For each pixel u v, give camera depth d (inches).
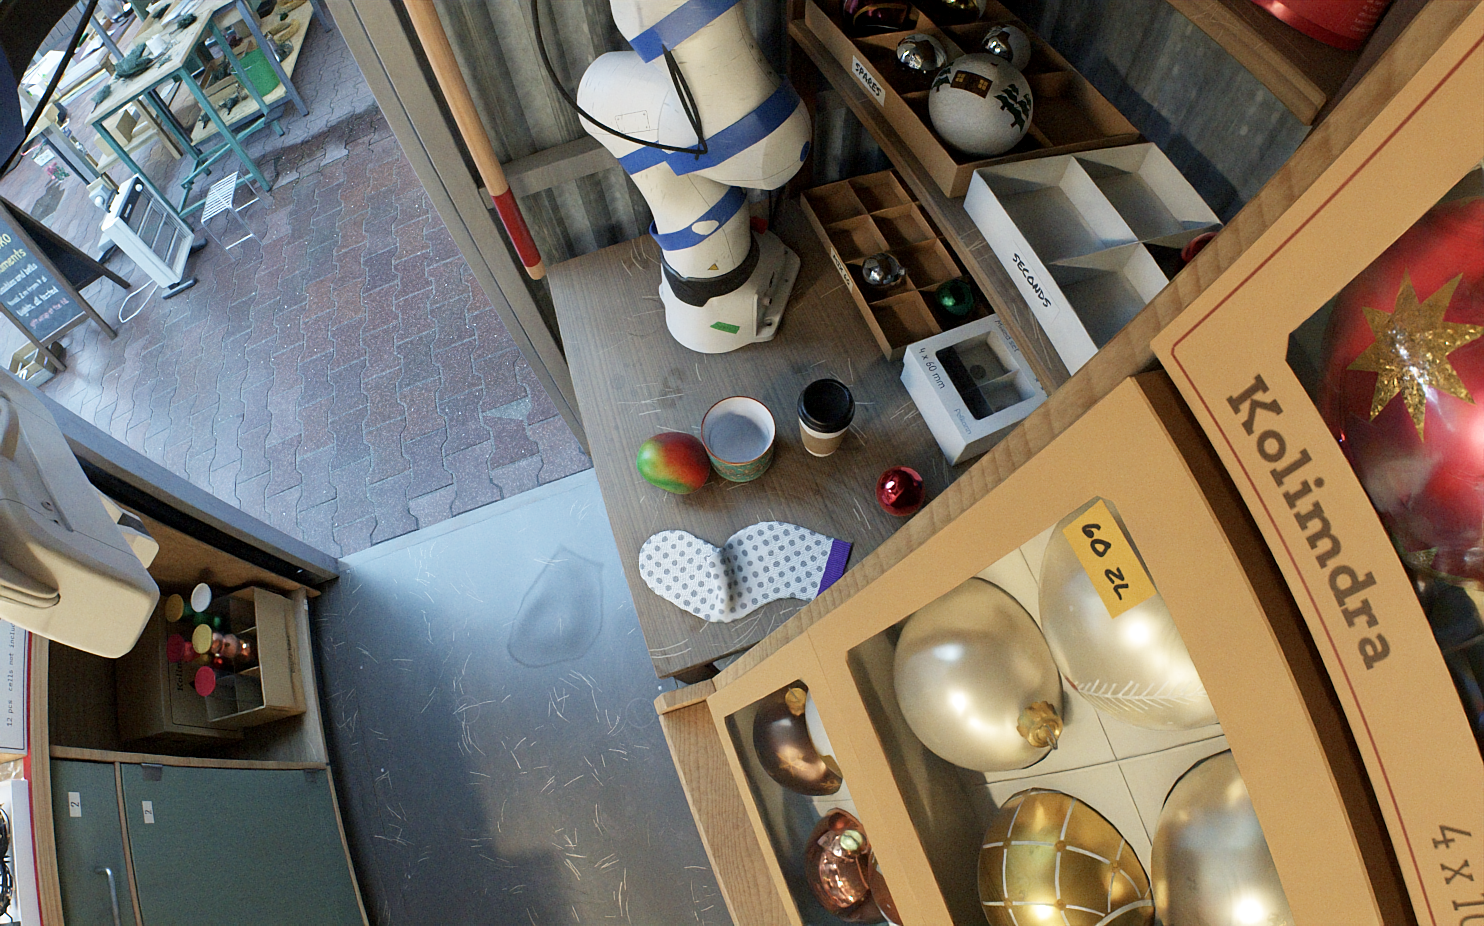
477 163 24.47
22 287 65.03
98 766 25.65
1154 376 5.94
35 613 5.23
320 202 91.10
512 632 61.01
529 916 48.85
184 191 90.27
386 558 64.35
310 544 65.22
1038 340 18.99
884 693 12.58
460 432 71.17
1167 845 6.53
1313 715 4.28
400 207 88.63
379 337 77.67
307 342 78.01
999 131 19.88
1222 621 5.09
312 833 44.30
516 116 30.07
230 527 47.04
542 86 29.50
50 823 19.82
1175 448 5.44
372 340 77.51
